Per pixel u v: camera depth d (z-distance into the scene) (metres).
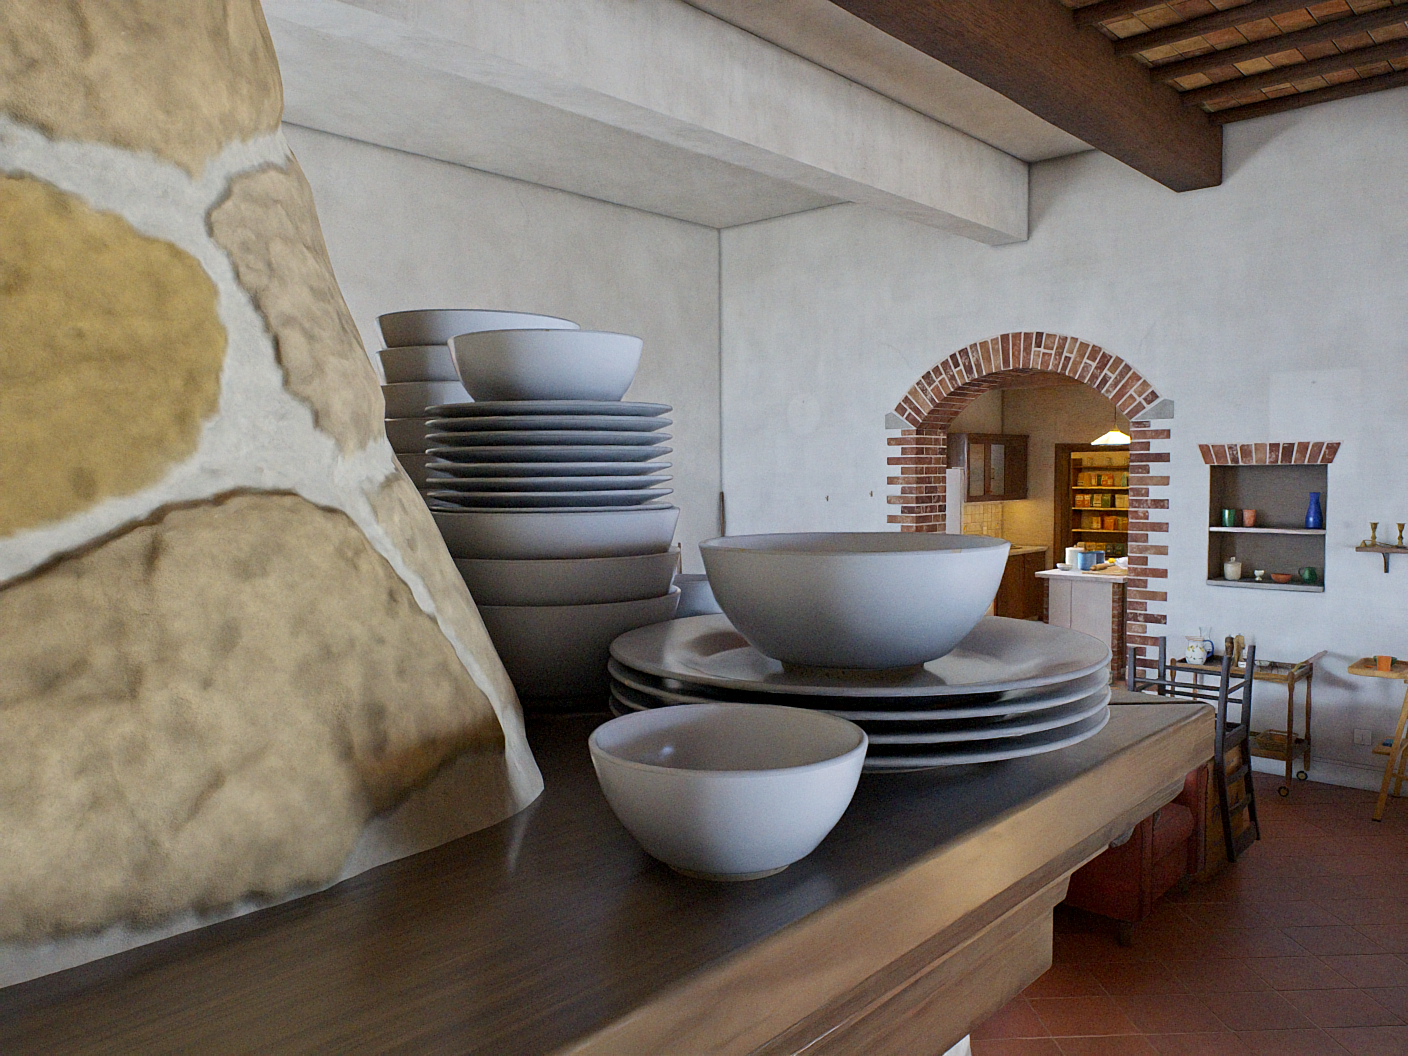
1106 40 5.047
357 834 0.346
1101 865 4.090
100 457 0.336
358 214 6.614
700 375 8.993
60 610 0.307
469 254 7.231
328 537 0.375
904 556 0.442
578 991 0.267
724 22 4.883
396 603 0.387
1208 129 6.173
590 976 0.275
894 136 5.967
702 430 9.036
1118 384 6.870
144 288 0.363
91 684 0.307
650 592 0.582
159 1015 0.256
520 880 0.340
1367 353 5.931
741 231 8.944
